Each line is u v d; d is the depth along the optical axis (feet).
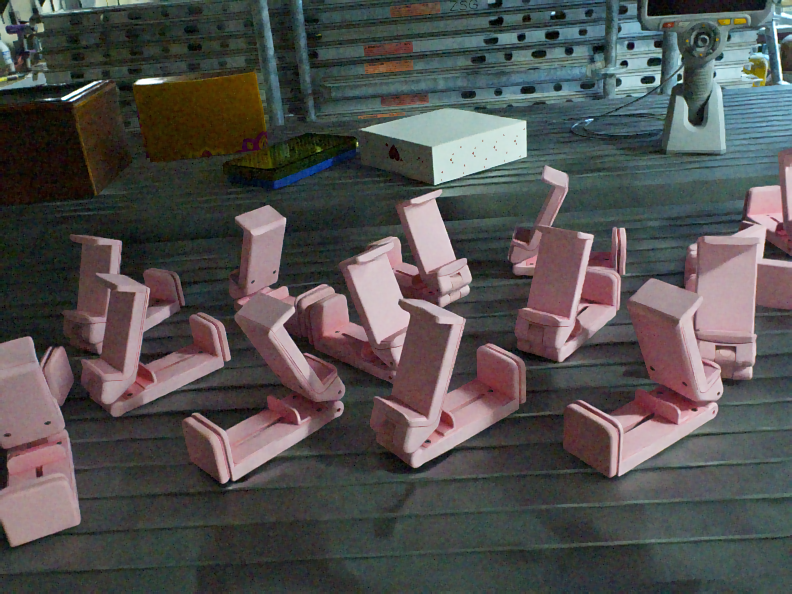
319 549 1.338
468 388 1.691
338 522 1.396
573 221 2.668
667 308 1.412
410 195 3.082
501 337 1.980
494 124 3.403
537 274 1.866
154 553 1.364
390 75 10.136
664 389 1.626
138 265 2.678
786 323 1.921
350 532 1.370
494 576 1.248
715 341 1.654
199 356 1.936
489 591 1.196
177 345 2.095
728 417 1.585
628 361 1.804
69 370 1.894
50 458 1.572
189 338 2.128
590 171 3.237
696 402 1.572
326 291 2.043
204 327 1.919
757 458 1.445
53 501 1.388
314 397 1.622
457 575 1.257
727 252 1.680
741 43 9.876
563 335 1.799
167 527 1.414
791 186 2.249
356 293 1.764
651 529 1.314
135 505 1.489
